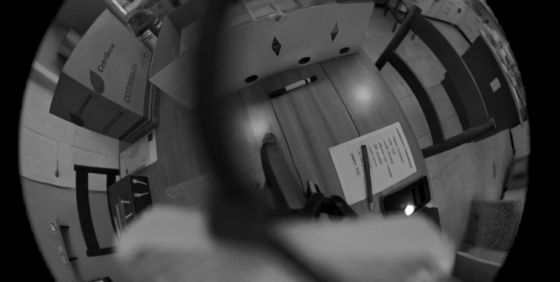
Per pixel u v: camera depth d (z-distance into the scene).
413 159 0.280
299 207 0.180
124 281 0.622
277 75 0.375
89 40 0.119
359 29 0.272
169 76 0.248
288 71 0.373
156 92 0.418
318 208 0.136
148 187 0.363
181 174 0.358
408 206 0.253
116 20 0.197
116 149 1.306
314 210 0.126
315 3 0.282
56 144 0.410
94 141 0.975
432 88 1.003
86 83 0.143
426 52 1.088
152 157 0.383
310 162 0.319
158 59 0.264
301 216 0.115
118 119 0.287
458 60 0.140
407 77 0.326
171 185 0.357
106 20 0.154
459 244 0.597
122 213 0.324
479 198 0.622
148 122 0.370
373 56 1.166
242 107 0.369
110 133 0.307
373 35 1.222
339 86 0.344
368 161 0.291
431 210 0.217
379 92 0.326
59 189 0.350
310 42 0.294
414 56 1.102
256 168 0.331
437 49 0.187
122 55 0.257
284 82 0.367
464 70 0.134
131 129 0.352
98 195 0.818
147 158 0.383
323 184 0.305
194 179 0.348
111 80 0.223
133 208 0.281
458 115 0.871
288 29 0.247
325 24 0.250
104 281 0.372
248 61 0.301
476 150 0.750
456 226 0.677
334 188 0.300
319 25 0.250
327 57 0.357
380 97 0.323
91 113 0.204
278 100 0.359
